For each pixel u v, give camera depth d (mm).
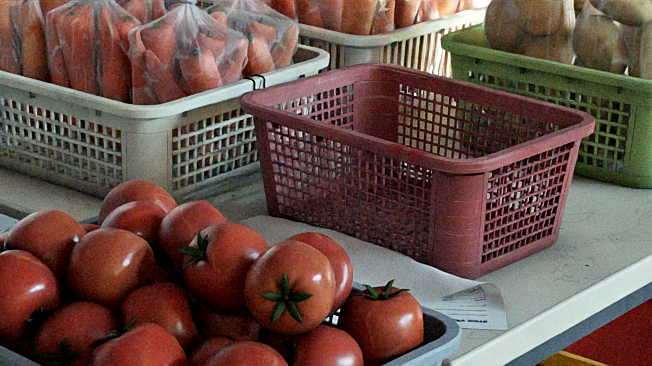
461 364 1311
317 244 1128
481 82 1788
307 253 1072
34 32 1812
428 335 1170
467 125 1822
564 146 1500
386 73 1692
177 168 1628
